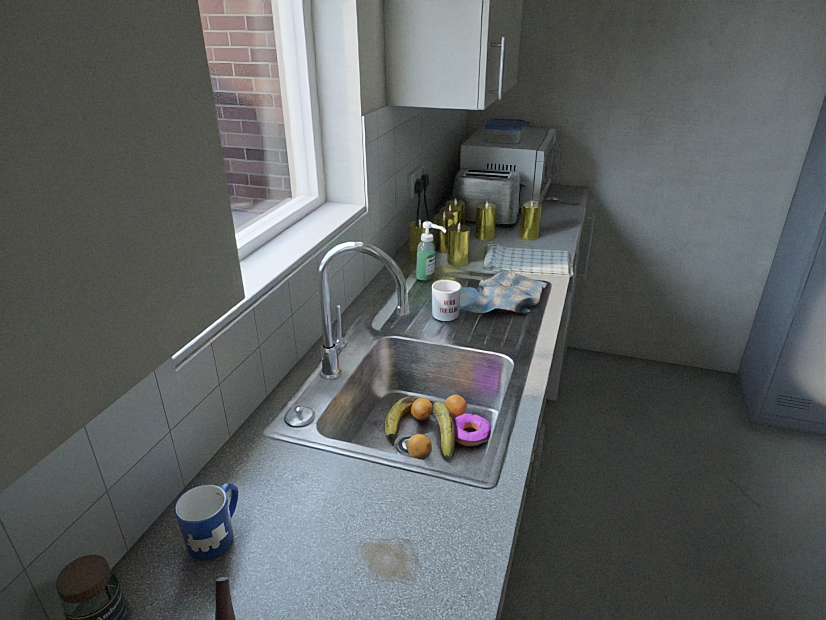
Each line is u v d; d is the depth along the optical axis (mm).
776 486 2312
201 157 553
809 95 2363
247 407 1280
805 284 2303
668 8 2381
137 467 974
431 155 2346
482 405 1584
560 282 1881
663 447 2515
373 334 1597
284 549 983
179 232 539
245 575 939
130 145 469
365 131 1677
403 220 2126
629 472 2385
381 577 934
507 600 1886
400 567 950
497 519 1035
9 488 751
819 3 2222
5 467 405
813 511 2199
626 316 3046
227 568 951
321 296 1320
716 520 2165
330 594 908
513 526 1022
